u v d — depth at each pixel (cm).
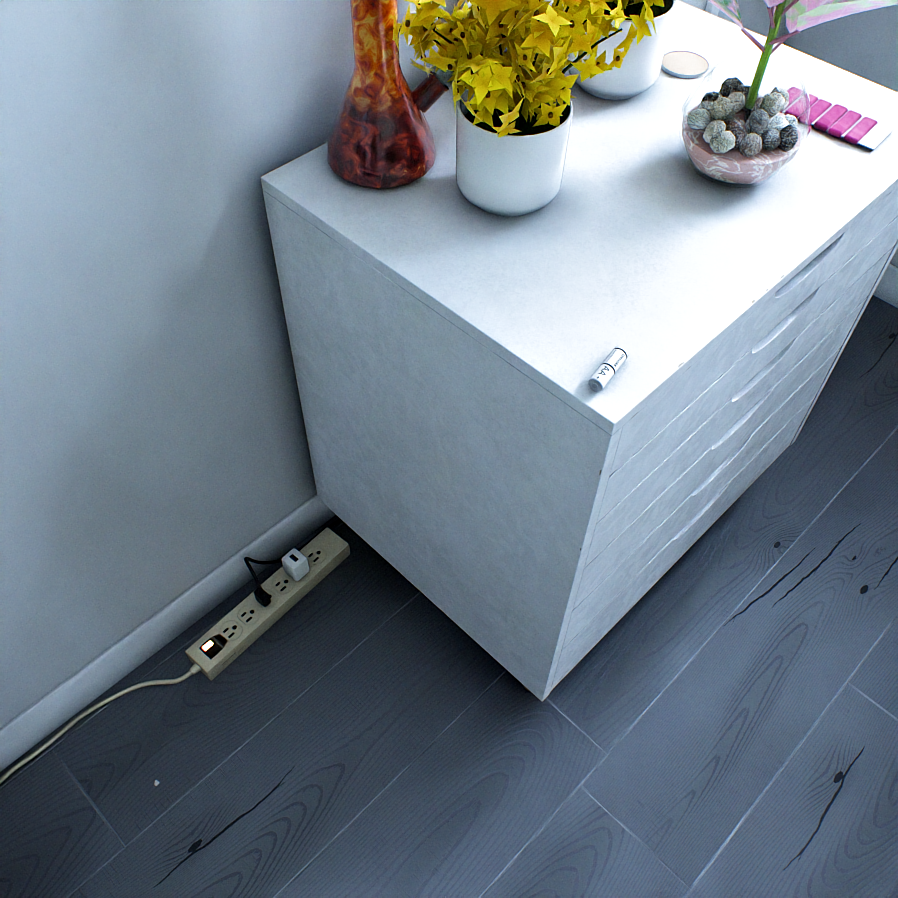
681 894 115.6
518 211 87.2
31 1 68.8
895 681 134.3
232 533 133.1
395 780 124.2
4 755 122.5
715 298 82.2
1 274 80.5
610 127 99.6
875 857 118.7
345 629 138.4
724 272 84.5
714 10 144.3
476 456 93.4
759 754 127.1
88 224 84.1
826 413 167.5
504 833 120.0
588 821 121.1
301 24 88.5
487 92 71.0
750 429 115.8
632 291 82.6
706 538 149.8
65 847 118.1
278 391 121.0
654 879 116.7
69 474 101.4
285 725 128.8
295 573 137.5
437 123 99.6
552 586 97.8
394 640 137.4
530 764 125.8
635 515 97.0
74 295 87.7
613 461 79.0
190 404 109.5
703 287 83.1
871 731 129.5
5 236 78.7
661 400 78.7
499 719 129.8
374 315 92.0
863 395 170.5
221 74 85.2
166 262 93.7
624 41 75.3
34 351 88.1
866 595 143.4
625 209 90.3
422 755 126.4
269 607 137.0
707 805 122.6
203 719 129.2
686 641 138.0
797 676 134.6
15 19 68.7
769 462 143.2
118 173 83.3
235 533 133.7
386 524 124.6
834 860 118.4
